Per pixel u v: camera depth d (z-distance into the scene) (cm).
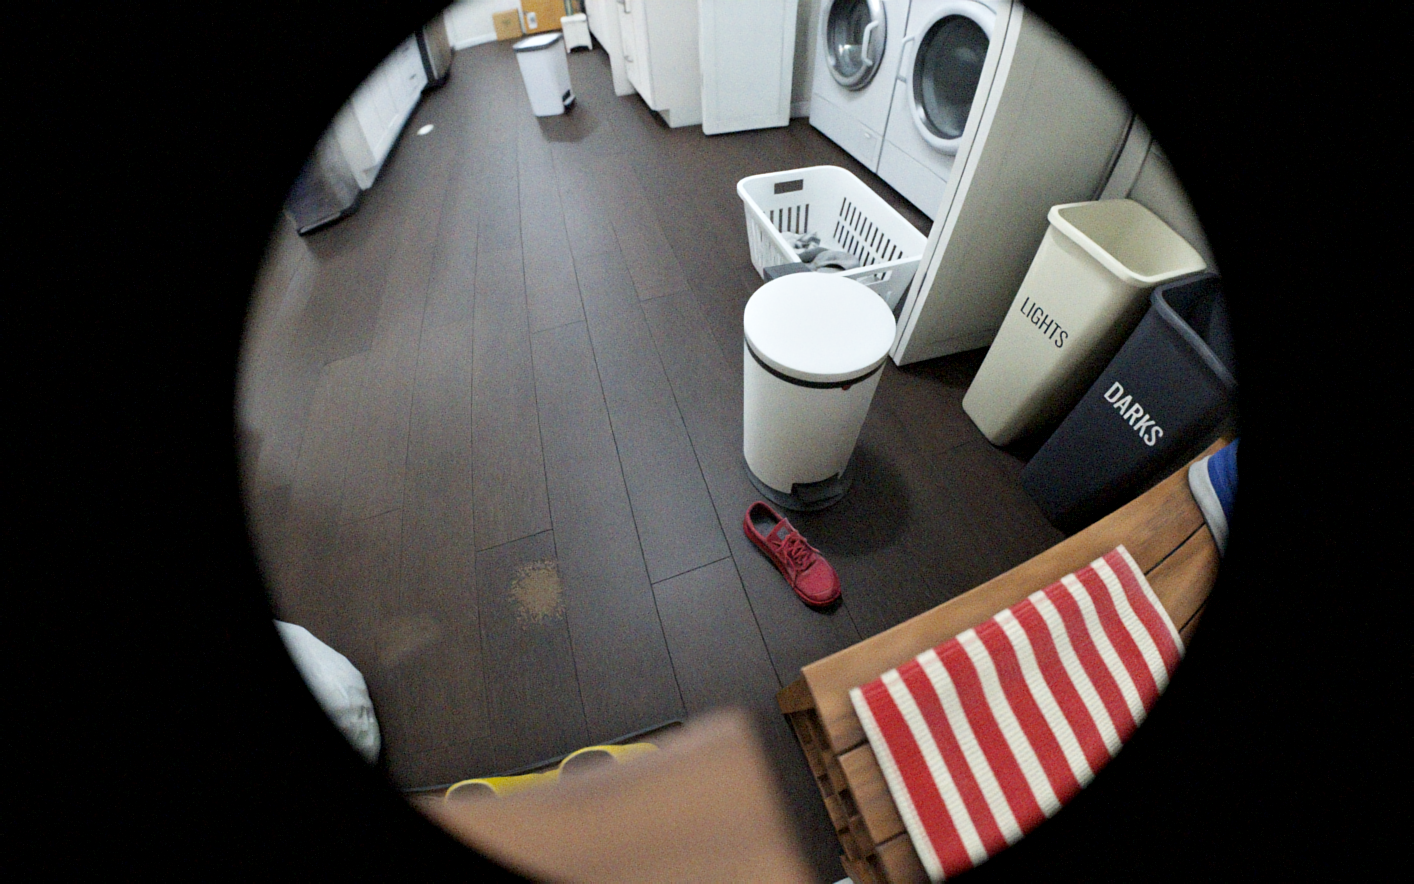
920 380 122.6
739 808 7.7
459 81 327.2
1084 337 75.7
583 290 146.3
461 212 181.7
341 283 154.1
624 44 242.5
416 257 161.7
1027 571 45.5
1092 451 80.4
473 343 131.8
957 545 94.3
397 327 137.2
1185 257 72.4
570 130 234.9
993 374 101.4
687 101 224.2
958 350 126.1
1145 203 79.6
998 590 44.4
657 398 118.7
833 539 95.5
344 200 181.7
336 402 118.3
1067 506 90.2
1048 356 84.6
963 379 122.9
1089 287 71.0
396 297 146.9
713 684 78.8
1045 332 83.4
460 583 88.9
